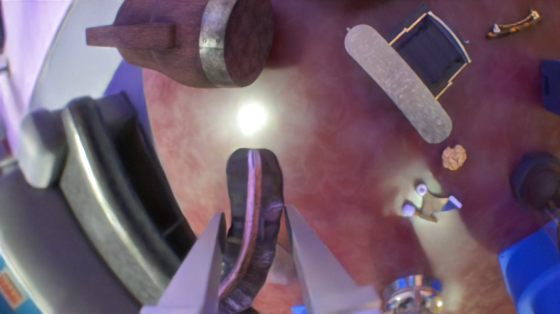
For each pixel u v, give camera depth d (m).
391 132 0.281
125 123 1.171
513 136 0.215
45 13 1.239
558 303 0.142
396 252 0.343
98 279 1.080
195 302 0.103
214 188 0.433
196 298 0.105
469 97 0.226
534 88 0.181
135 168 1.323
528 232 0.239
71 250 1.016
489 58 0.198
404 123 0.270
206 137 0.394
